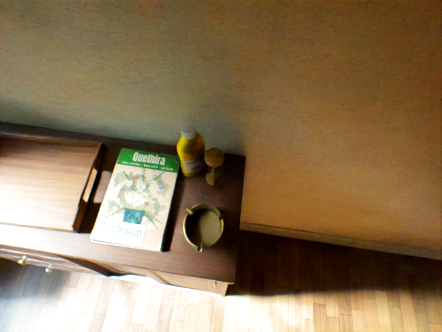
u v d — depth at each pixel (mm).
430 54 509
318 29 500
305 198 1116
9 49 654
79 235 733
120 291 1399
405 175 866
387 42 501
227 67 605
